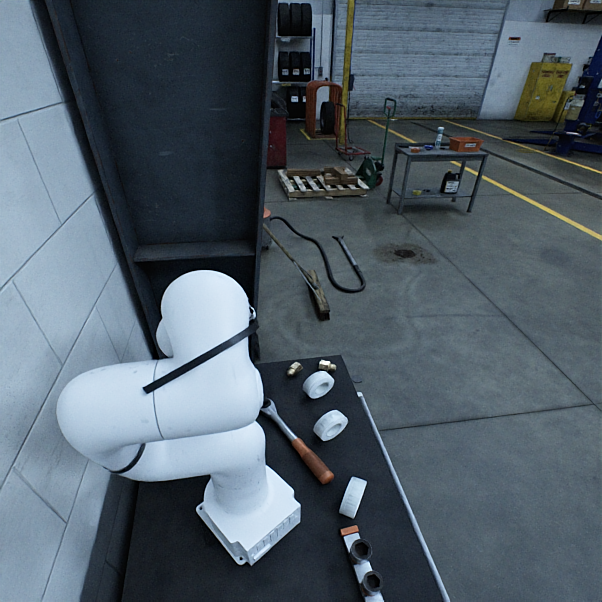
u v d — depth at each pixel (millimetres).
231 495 534
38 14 658
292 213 4428
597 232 4065
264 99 786
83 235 785
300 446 745
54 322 639
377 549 607
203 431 322
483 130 9542
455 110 10888
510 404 2049
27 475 524
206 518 641
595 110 6651
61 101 727
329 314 2746
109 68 771
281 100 6016
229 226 1039
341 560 593
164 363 331
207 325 315
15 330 531
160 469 458
